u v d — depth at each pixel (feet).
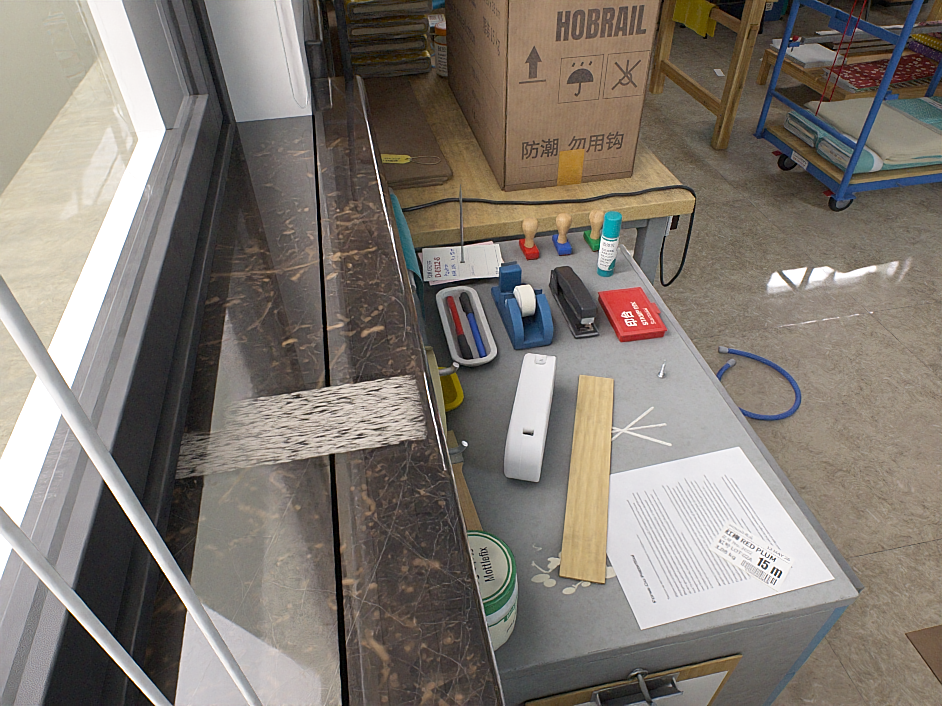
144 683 0.492
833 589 2.024
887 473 5.531
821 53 11.442
